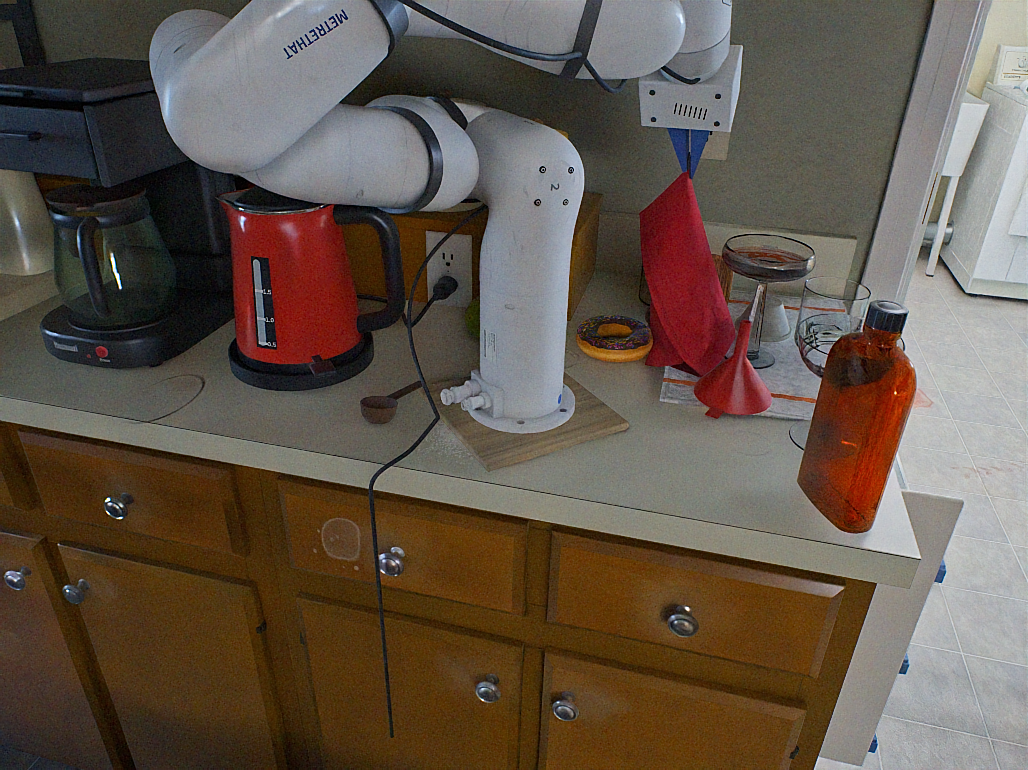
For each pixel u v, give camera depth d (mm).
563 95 1200
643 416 884
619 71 642
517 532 813
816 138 1139
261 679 1053
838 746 1058
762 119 1145
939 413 2717
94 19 1337
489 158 720
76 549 1028
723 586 775
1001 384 2925
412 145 646
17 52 1406
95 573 1031
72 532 1034
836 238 1178
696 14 684
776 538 711
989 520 2189
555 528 810
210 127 500
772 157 1167
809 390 943
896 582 701
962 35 1024
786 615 772
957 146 3621
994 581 1969
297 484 867
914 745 1543
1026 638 1802
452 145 665
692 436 849
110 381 921
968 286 3667
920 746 1541
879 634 951
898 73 1074
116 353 923
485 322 802
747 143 1166
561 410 856
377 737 1046
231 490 898
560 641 898
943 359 3101
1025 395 2853
